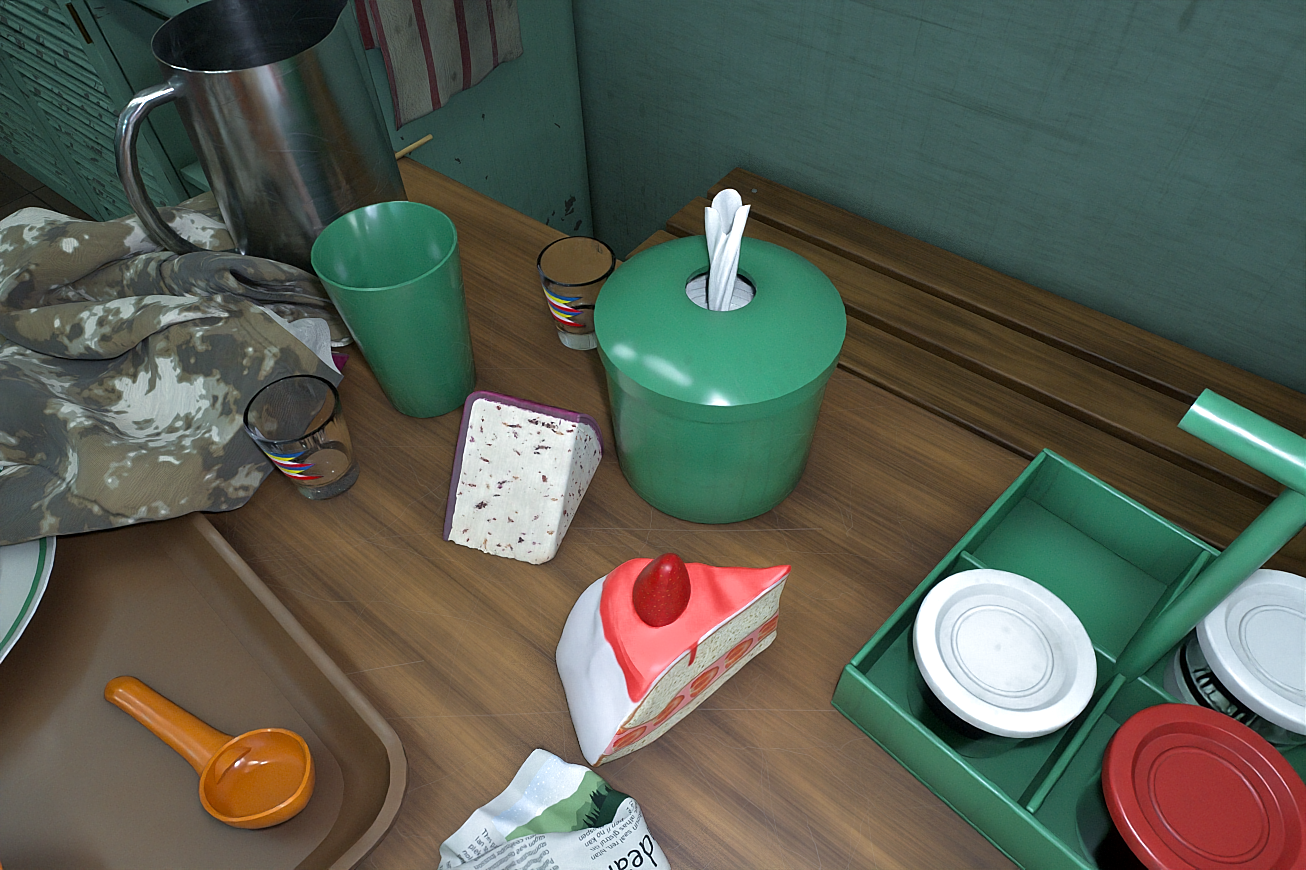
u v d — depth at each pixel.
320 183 0.485
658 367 0.367
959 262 1.053
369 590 0.424
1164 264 0.914
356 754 0.364
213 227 0.553
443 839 0.348
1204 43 0.764
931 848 0.343
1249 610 0.345
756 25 1.041
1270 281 0.858
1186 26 0.764
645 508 0.454
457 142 1.150
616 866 0.328
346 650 0.403
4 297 0.468
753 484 0.418
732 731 0.375
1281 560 0.770
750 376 0.361
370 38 0.923
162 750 0.371
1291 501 0.250
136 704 0.376
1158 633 0.319
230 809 0.346
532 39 1.172
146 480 0.409
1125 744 0.306
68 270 0.494
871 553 0.434
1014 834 0.323
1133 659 0.337
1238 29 0.742
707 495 0.422
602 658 0.346
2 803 0.357
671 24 1.121
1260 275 0.860
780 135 1.125
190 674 0.393
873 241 1.083
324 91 0.459
